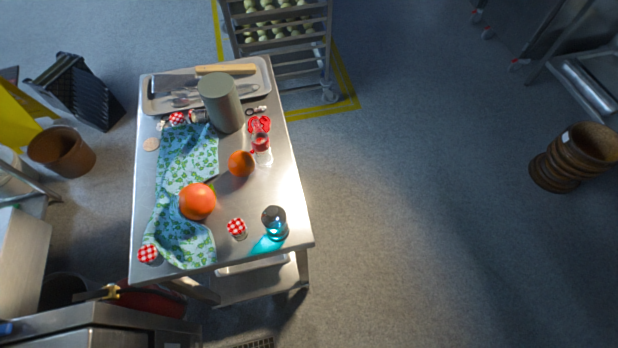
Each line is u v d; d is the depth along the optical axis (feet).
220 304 4.323
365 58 7.883
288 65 6.676
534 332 4.781
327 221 5.707
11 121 5.962
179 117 3.040
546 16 6.055
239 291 4.418
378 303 5.003
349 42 8.195
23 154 6.494
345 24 8.573
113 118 6.943
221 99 2.751
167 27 8.563
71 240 5.562
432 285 5.135
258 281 4.484
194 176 2.837
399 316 4.906
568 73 6.349
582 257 5.347
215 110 2.860
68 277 4.208
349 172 6.222
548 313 4.913
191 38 8.322
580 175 5.327
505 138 6.611
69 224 5.714
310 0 5.544
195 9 8.965
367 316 4.910
